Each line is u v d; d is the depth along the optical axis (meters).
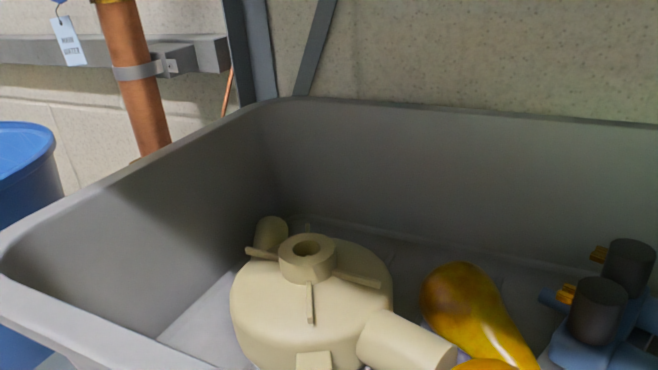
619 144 0.357
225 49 0.527
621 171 0.363
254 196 0.471
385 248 0.463
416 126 0.430
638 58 0.367
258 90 0.554
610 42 0.370
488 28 0.408
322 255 0.328
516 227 0.420
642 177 0.358
